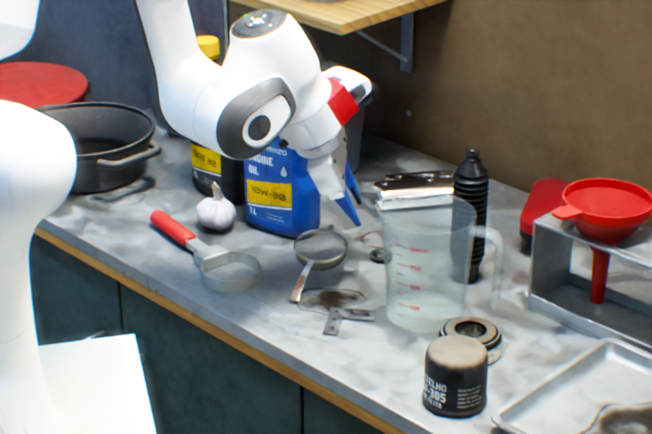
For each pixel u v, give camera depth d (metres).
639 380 1.545
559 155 1.951
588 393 1.520
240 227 1.911
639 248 1.578
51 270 2.008
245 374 1.718
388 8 1.900
